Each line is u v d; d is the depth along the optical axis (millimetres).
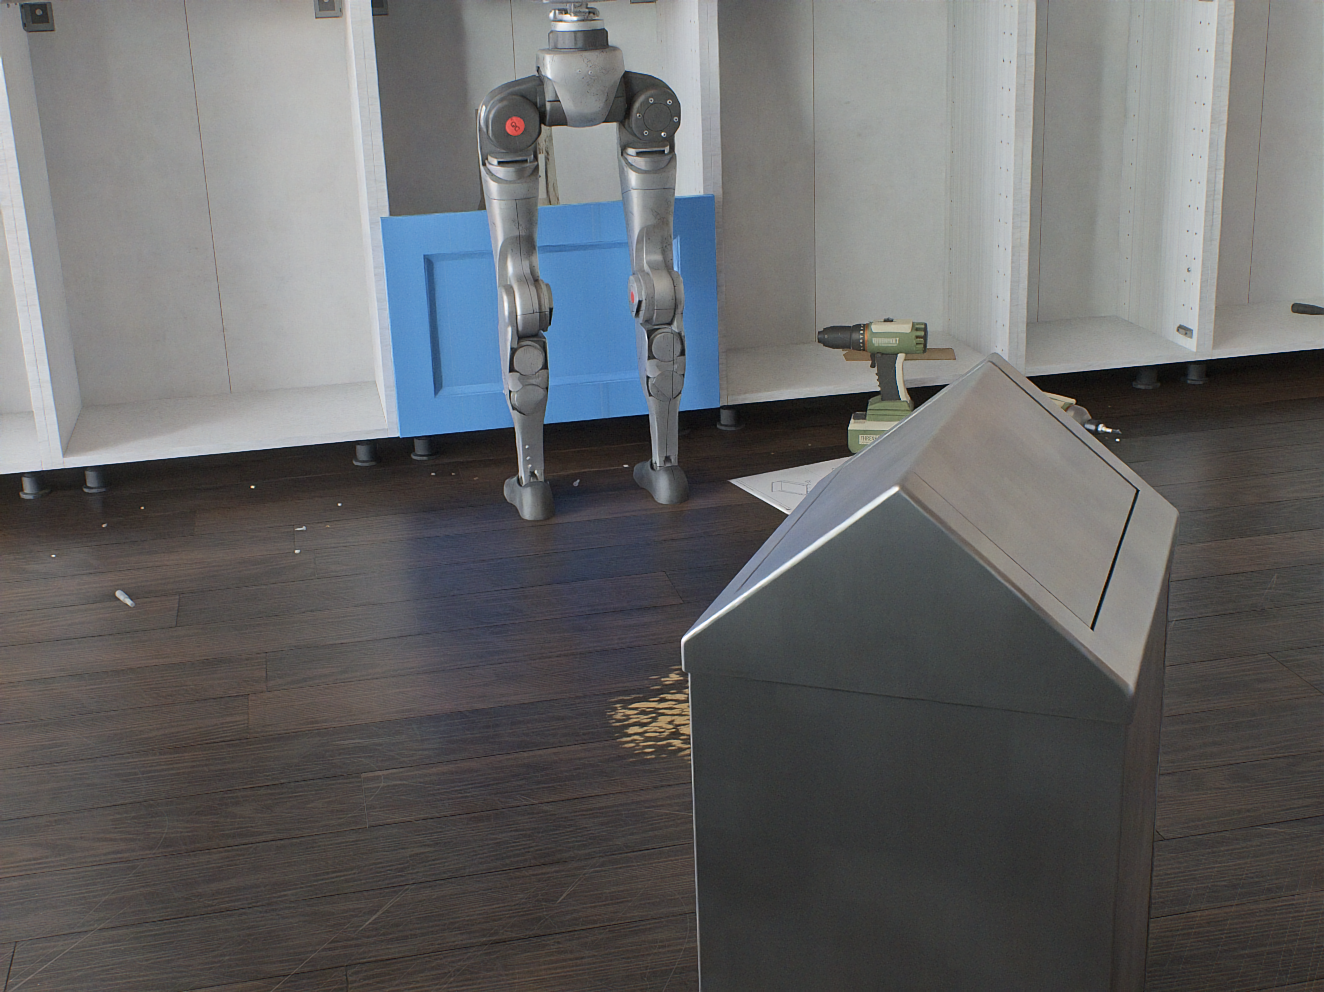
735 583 1327
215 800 2035
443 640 2462
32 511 3073
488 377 3147
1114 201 3704
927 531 1170
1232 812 1927
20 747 2186
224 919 1791
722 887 1323
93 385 3353
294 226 3345
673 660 2368
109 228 3272
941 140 3578
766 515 2917
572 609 2554
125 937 1766
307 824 1974
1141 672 1206
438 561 2764
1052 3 3542
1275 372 3662
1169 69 3449
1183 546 2711
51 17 3137
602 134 3422
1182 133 3424
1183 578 2586
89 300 3303
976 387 1401
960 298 3586
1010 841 1226
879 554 1188
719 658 1257
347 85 3288
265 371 3418
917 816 1245
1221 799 1955
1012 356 3376
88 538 2927
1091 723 1177
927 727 1221
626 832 1931
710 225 3143
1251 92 3697
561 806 1993
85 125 3207
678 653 2390
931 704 1214
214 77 3231
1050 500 1319
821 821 1274
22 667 2423
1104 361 3423
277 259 3357
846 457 3205
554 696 2273
